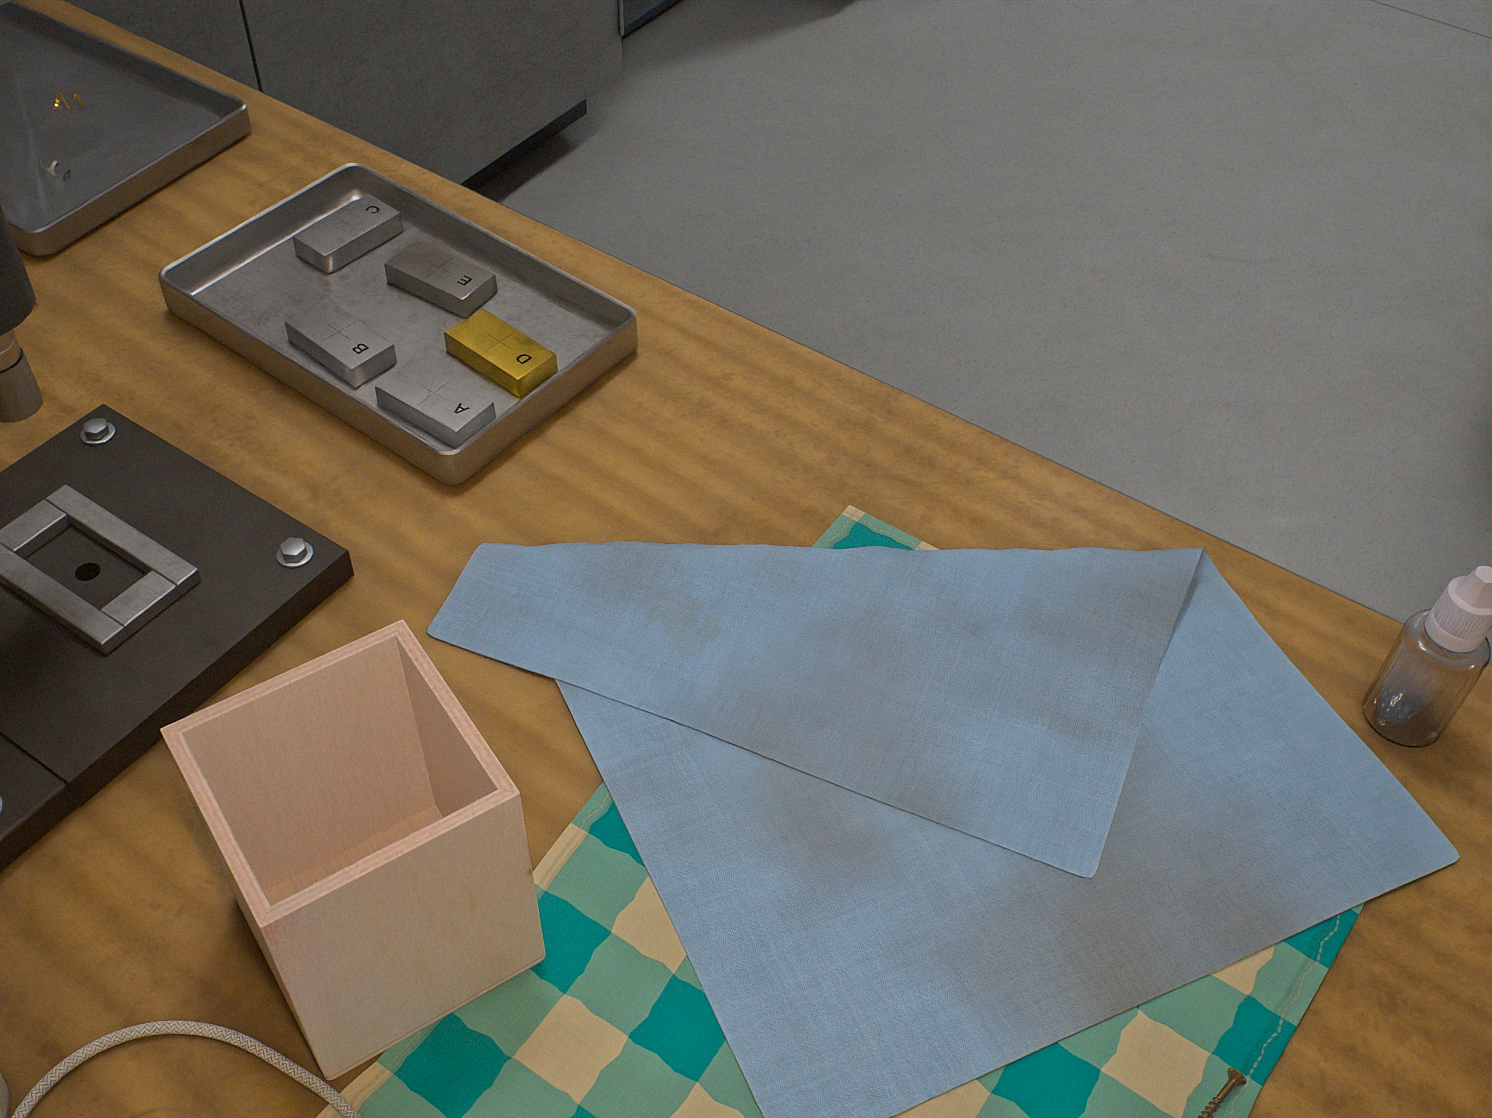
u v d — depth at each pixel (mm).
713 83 2591
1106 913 534
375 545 642
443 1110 480
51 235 758
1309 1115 490
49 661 575
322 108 1894
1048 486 680
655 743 576
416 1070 489
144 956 513
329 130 852
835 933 525
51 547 614
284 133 848
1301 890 543
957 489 677
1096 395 2083
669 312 754
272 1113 479
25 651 578
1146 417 2057
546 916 527
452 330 714
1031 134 2519
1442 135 2562
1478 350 2179
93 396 698
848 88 2596
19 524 612
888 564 624
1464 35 2795
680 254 2264
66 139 830
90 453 651
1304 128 2561
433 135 2093
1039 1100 489
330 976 446
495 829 446
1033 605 618
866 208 2361
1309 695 604
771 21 2740
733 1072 492
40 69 876
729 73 2615
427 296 744
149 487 638
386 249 774
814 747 576
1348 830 561
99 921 521
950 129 2521
